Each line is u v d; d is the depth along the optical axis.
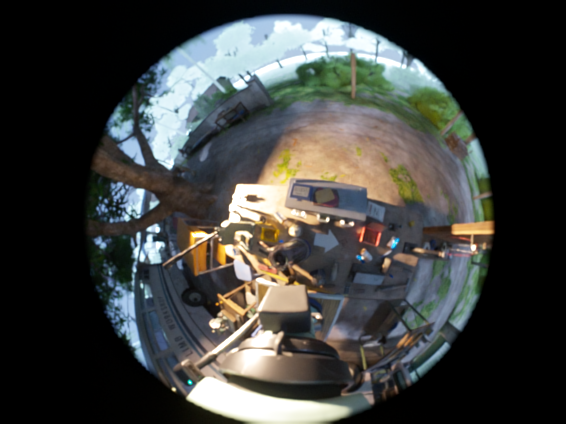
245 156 1.994
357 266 0.448
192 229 0.929
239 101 1.715
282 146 1.673
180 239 1.007
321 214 0.464
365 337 0.743
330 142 1.368
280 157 1.656
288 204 0.484
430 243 0.324
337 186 0.414
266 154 1.777
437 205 0.527
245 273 1.146
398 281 0.333
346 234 0.504
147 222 0.800
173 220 1.897
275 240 0.607
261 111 2.178
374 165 1.103
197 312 1.400
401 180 0.916
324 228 0.548
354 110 1.188
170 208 1.401
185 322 0.861
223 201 2.064
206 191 2.205
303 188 0.435
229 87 1.658
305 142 1.521
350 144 1.246
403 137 0.789
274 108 1.977
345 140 1.277
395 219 0.398
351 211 0.386
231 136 2.473
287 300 0.054
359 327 0.871
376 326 0.739
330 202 0.415
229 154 2.274
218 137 2.948
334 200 0.410
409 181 0.845
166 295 1.123
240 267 1.181
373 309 0.873
